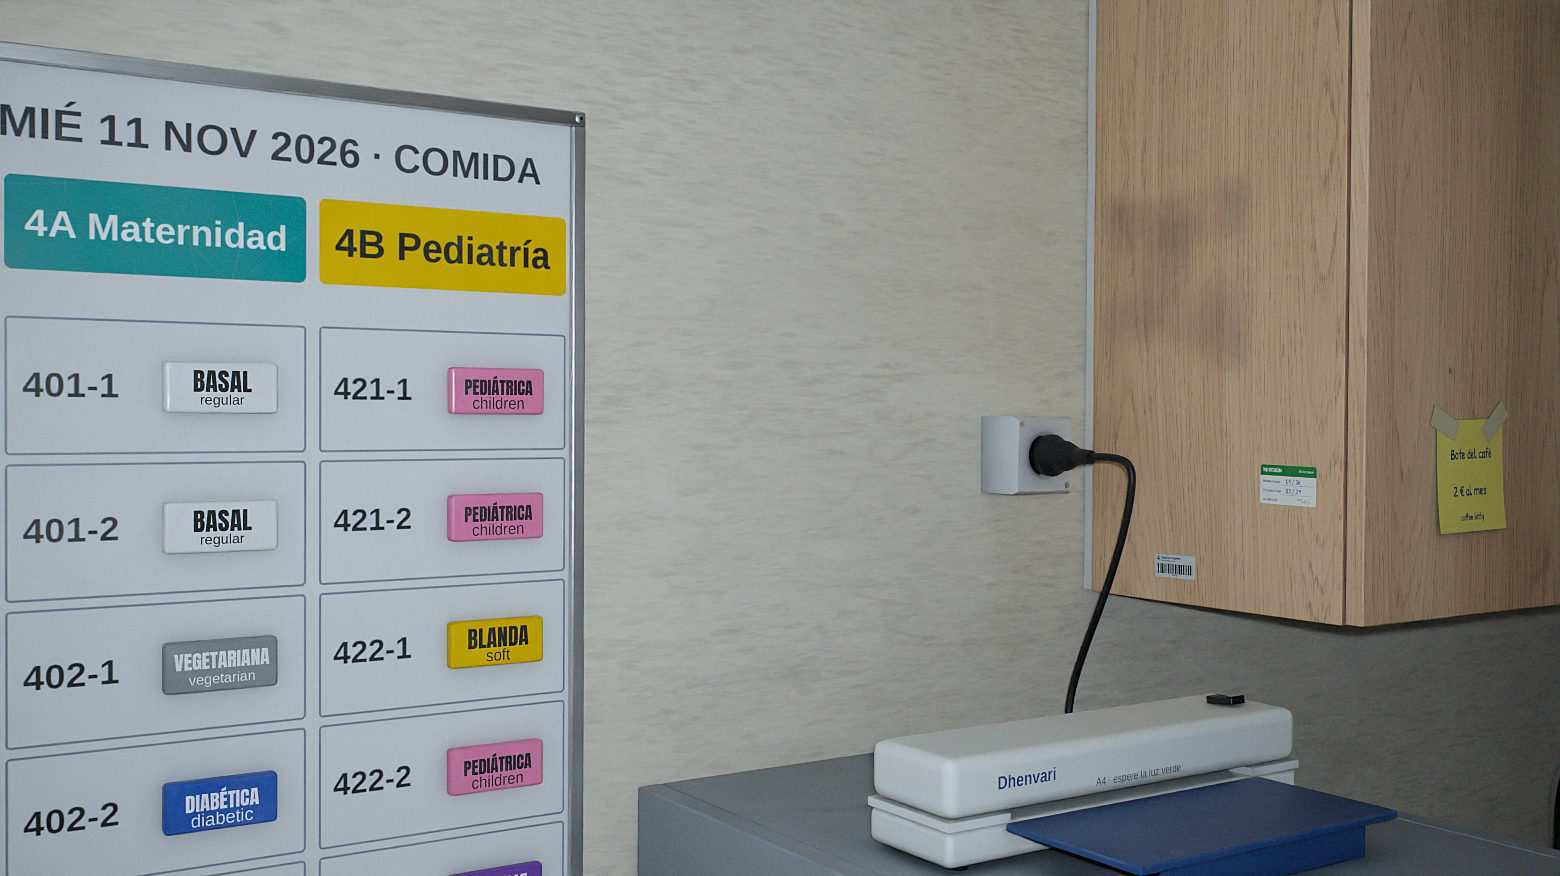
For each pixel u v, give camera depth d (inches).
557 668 49.28
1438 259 53.83
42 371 40.91
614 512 50.97
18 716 40.73
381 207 45.87
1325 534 52.99
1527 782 80.54
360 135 45.50
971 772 41.30
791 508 54.84
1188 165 57.97
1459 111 54.37
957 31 58.67
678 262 52.15
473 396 47.10
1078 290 62.35
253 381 43.49
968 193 59.09
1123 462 55.22
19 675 40.73
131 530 42.19
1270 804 44.10
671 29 51.86
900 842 42.61
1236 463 56.15
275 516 43.89
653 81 51.52
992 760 41.79
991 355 59.86
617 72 50.78
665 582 52.07
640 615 51.57
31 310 40.74
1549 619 81.42
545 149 48.76
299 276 44.57
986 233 59.62
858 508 56.46
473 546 47.65
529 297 48.54
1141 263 59.94
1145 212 59.76
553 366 49.03
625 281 51.06
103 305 41.71
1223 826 41.72
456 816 47.48
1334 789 71.82
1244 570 55.87
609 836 51.06
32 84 40.67
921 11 57.70
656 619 51.90
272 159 44.10
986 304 59.68
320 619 45.06
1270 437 54.89
